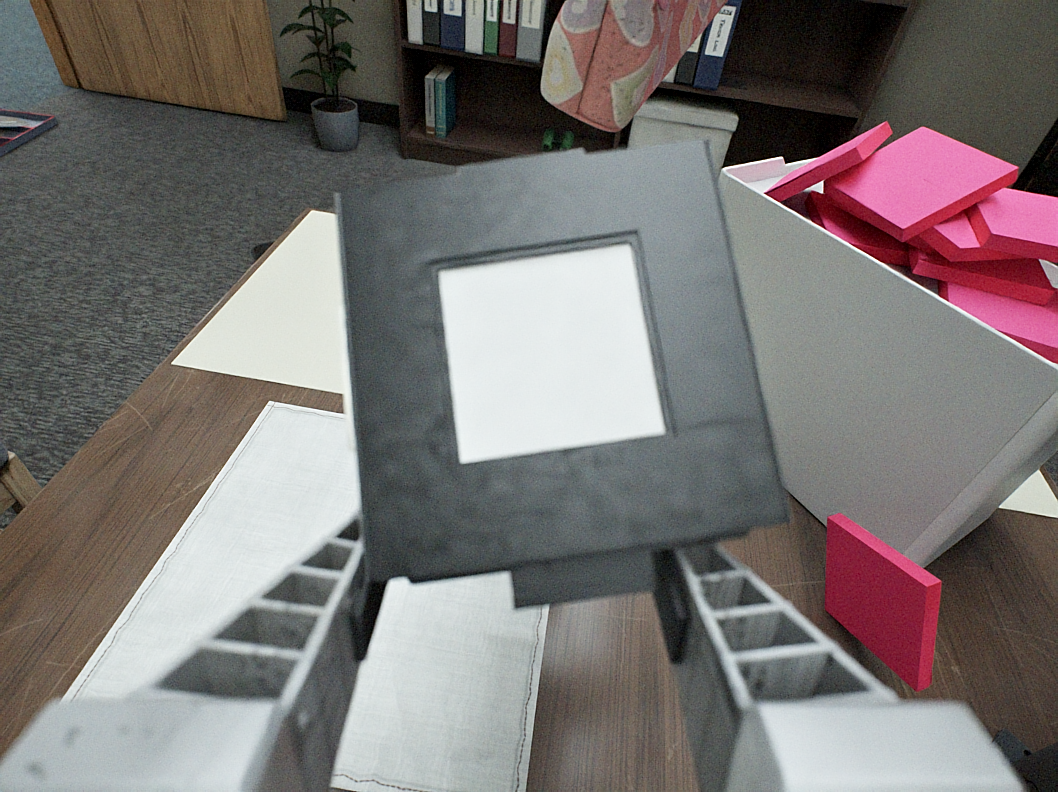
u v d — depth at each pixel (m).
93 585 0.381
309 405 0.511
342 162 2.539
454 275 0.110
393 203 0.111
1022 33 2.300
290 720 0.075
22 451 1.337
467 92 2.687
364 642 0.102
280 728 0.069
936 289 0.390
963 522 0.384
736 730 0.078
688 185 0.110
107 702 0.070
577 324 0.107
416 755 0.331
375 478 0.101
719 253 0.107
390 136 2.785
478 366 0.106
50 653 0.350
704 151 0.111
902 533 0.418
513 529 0.099
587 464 0.101
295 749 0.077
